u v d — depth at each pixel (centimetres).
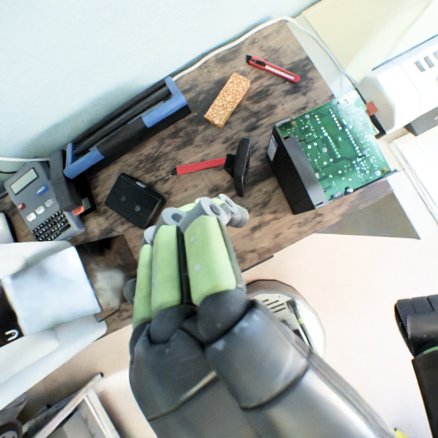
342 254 103.0
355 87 36.8
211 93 38.3
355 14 37.0
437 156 33.8
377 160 24.4
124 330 116.7
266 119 36.7
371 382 98.4
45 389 122.4
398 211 36.5
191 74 39.0
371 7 36.7
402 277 98.6
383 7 36.4
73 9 23.9
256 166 36.6
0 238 39.3
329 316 102.5
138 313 6.5
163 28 31.3
